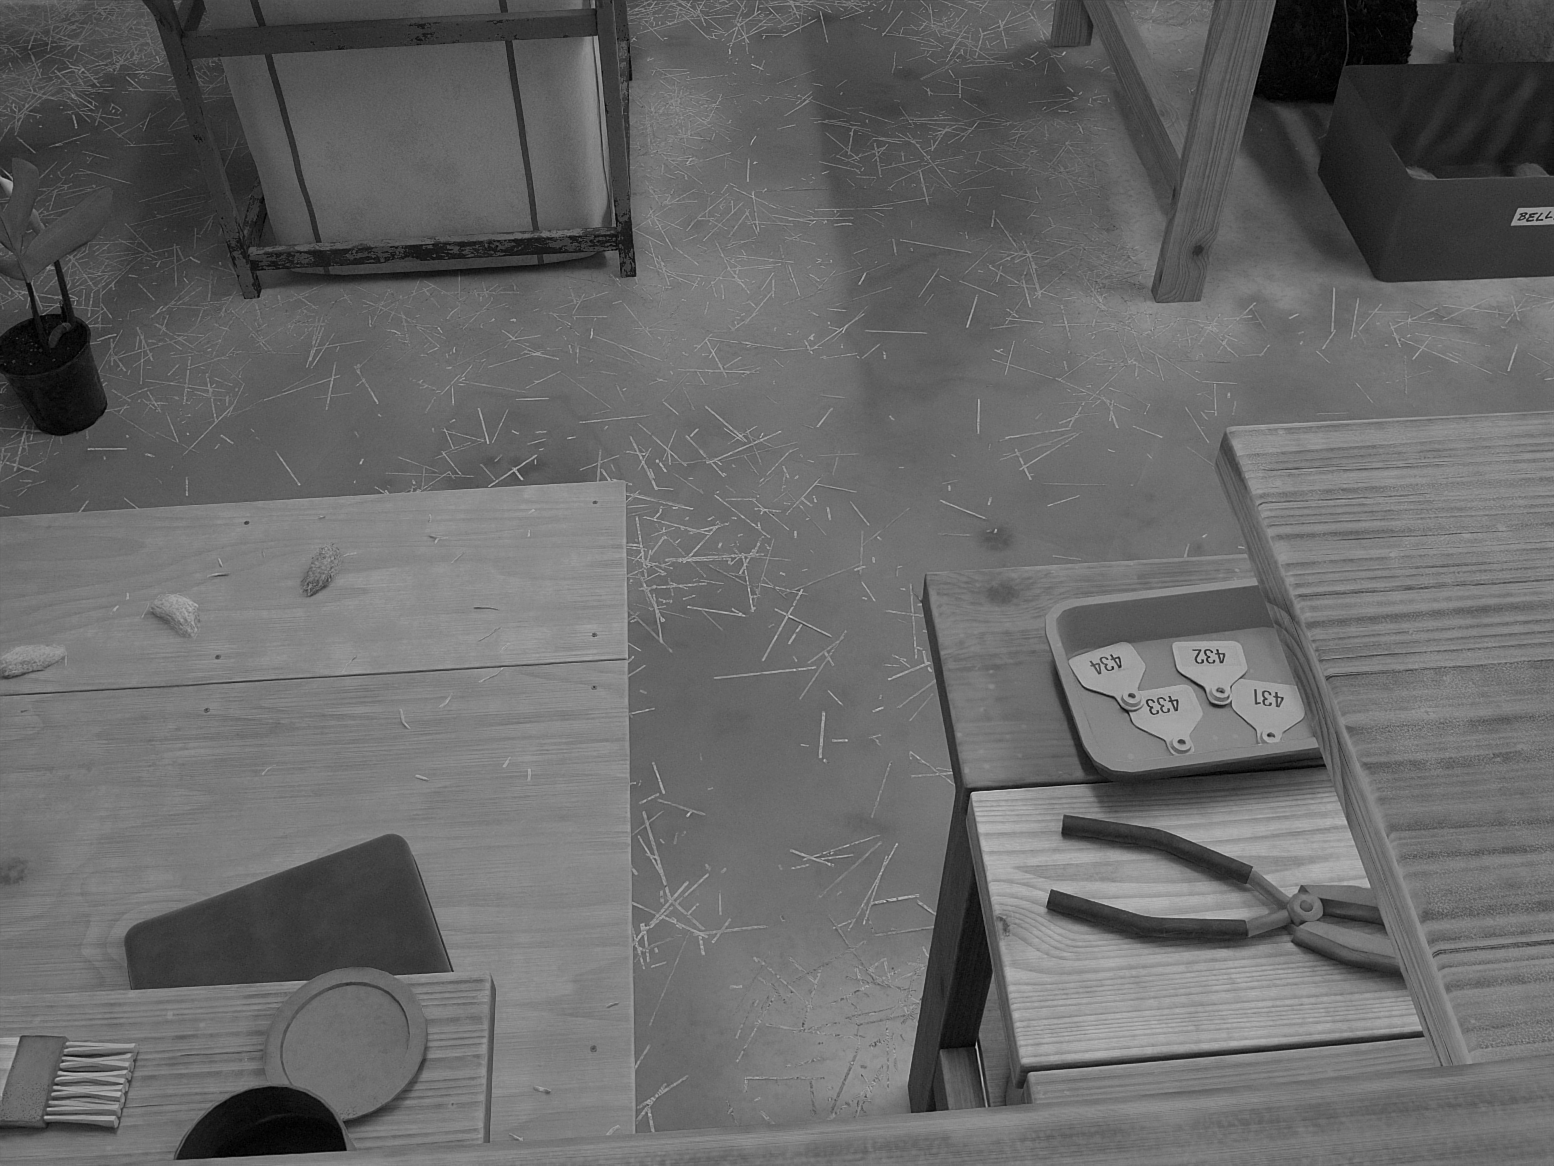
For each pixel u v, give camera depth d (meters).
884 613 2.307
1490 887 0.413
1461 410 2.605
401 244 2.776
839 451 2.543
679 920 1.963
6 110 3.301
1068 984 0.932
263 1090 0.765
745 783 2.103
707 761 2.128
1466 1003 0.391
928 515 2.443
